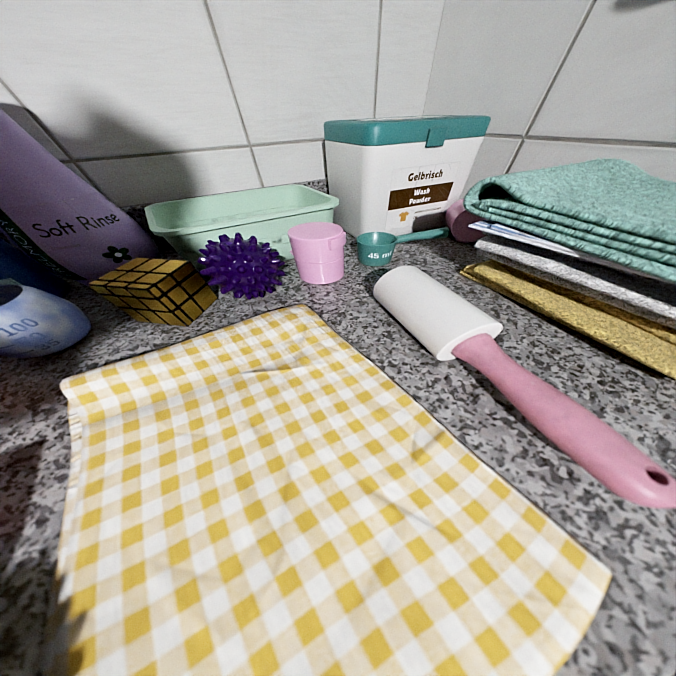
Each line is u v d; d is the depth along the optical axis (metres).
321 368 0.178
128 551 0.106
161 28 0.219
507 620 0.089
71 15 0.196
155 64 0.232
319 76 0.291
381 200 0.298
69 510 0.119
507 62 0.272
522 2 0.241
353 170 0.283
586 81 0.235
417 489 0.121
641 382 0.167
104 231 0.228
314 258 0.237
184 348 0.186
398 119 0.257
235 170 0.327
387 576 0.099
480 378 0.173
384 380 0.171
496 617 0.090
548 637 0.086
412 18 0.287
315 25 0.258
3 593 0.101
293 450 0.137
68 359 0.198
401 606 0.092
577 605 0.092
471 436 0.143
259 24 0.241
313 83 0.293
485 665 0.082
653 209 0.142
